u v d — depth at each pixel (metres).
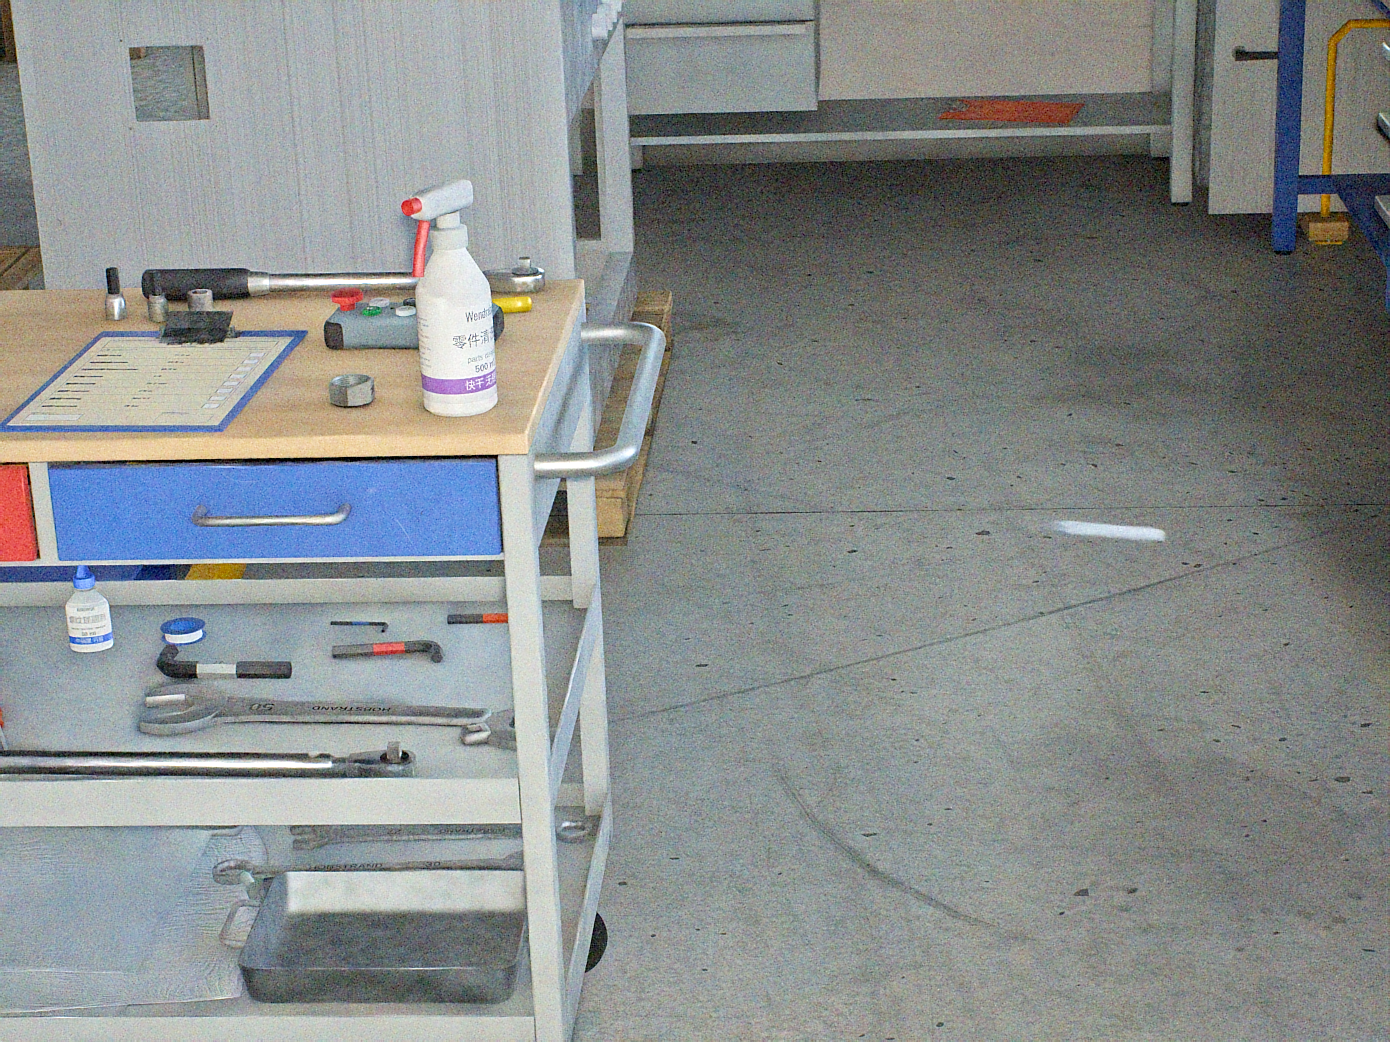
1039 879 3.514
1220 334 5.743
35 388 2.784
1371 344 5.637
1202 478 4.913
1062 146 7.336
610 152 5.589
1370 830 3.608
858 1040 3.163
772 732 3.964
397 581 3.245
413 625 3.182
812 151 7.381
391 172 4.529
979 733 3.935
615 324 3.065
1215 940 3.350
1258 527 4.672
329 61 4.471
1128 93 7.198
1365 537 4.609
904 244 6.532
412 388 2.737
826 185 7.125
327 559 2.653
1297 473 4.919
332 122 4.506
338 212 4.558
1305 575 4.458
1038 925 3.401
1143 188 6.968
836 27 7.261
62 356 2.888
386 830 3.272
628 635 4.326
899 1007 3.228
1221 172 6.453
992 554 4.598
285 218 4.567
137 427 2.641
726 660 4.218
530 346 2.860
